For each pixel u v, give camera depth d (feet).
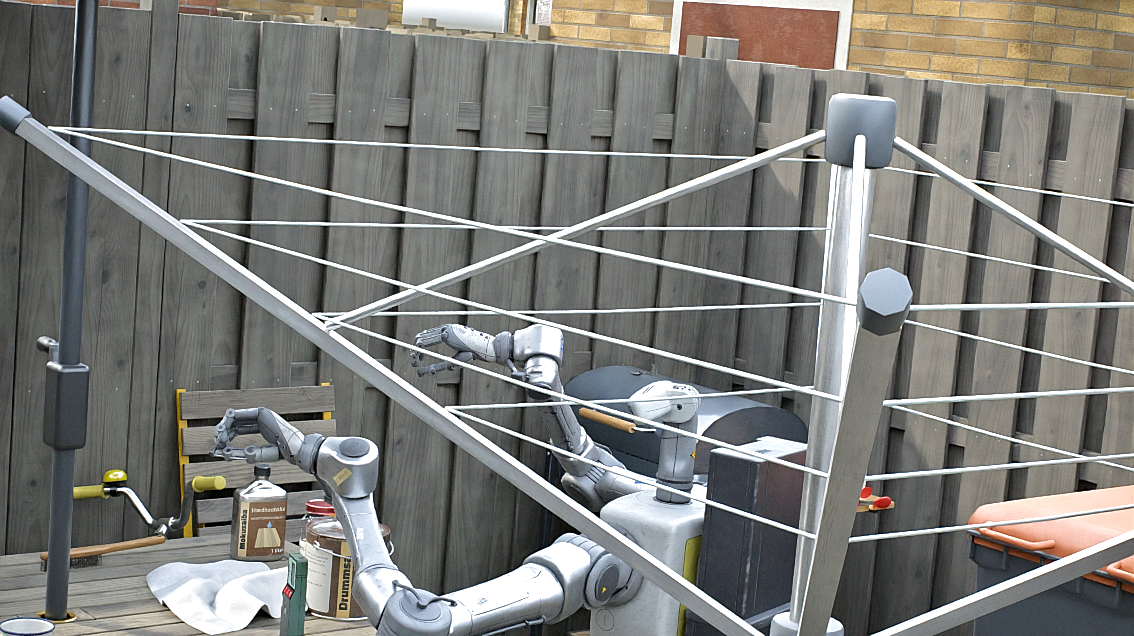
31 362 14.875
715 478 10.800
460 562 17.679
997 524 6.224
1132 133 15.217
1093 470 15.488
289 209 16.019
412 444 17.147
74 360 11.347
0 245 14.577
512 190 17.359
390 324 16.939
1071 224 15.540
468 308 17.282
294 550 13.469
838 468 4.893
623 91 17.942
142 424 15.526
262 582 12.054
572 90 17.584
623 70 17.902
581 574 10.510
